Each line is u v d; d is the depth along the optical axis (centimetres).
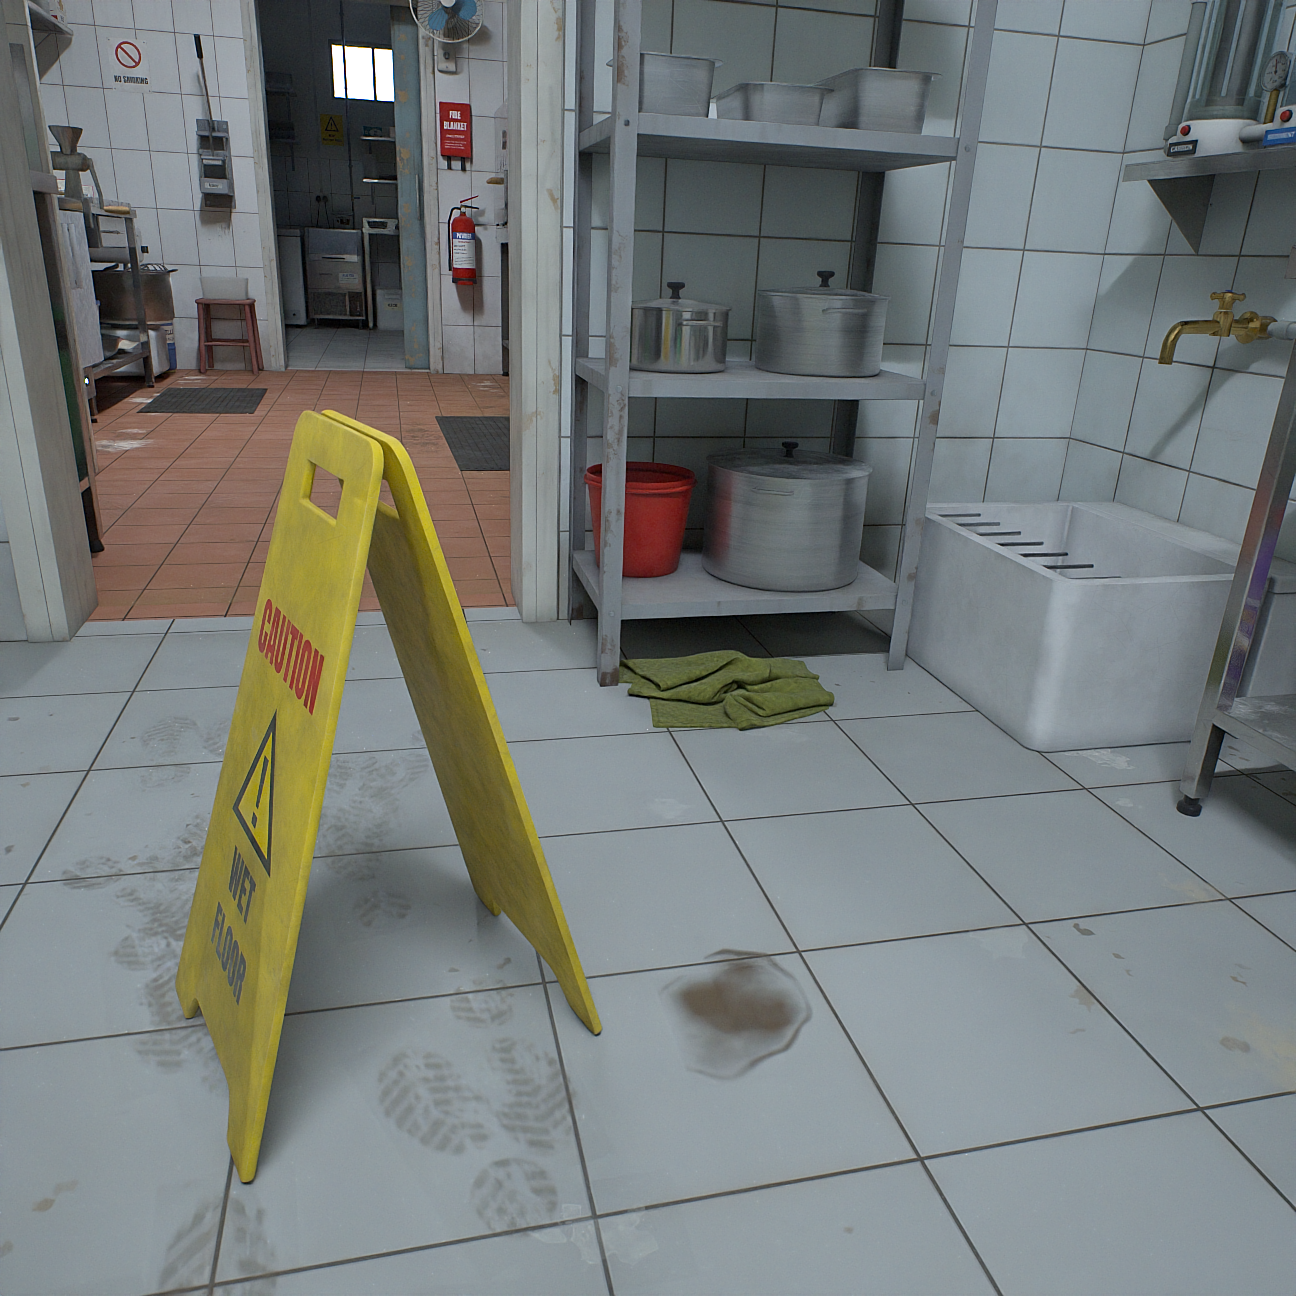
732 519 196.1
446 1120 94.2
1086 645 165.0
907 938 122.7
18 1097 94.6
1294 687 179.0
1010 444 234.8
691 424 215.5
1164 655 169.6
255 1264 80.2
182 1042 102.0
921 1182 90.0
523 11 180.3
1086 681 167.8
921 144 168.9
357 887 127.8
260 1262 80.4
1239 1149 94.9
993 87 205.1
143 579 238.7
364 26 934.2
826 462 200.6
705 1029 106.8
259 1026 86.2
